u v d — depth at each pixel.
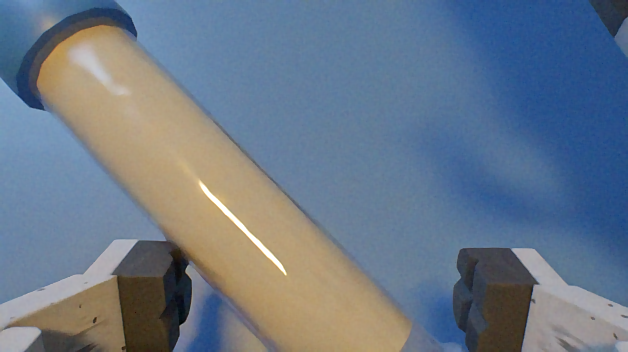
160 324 0.090
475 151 0.180
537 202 0.174
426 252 0.164
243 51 0.191
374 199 0.170
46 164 0.168
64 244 0.157
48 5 0.094
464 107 0.188
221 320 0.151
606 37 0.206
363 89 0.188
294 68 0.190
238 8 0.199
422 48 0.197
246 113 0.180
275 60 0.190
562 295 0.082
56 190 0.164
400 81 0.190
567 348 0.081
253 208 0.089
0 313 0.073
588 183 0.178
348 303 0.086
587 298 0.081
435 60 0.195
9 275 0.153
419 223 0.168
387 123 0.183
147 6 0.197
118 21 0.105
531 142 0.183
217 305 0.153
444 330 0.154
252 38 0.194
